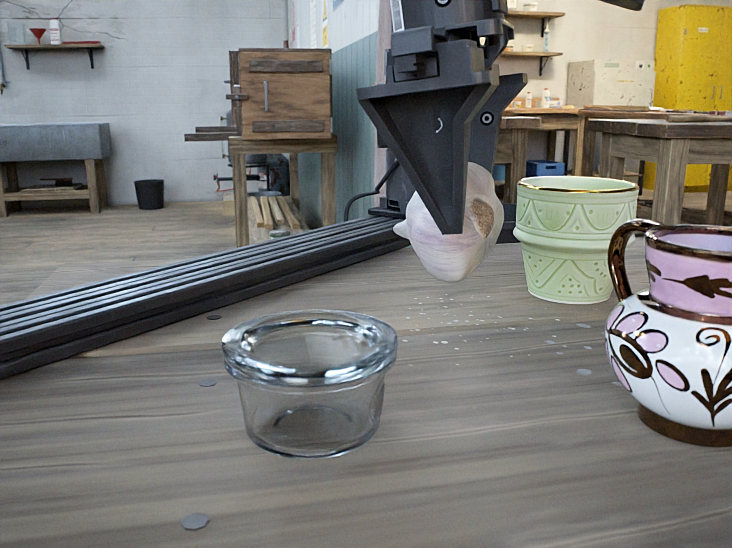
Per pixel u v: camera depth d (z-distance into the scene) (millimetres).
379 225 595
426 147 314
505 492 224
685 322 239
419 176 316
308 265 496
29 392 302
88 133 5504
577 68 6505
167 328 389
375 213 646
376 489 227
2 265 3895
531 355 346
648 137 2251
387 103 311
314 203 4658
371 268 526
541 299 442
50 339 332
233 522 209
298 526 207
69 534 202
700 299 239
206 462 244
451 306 428
